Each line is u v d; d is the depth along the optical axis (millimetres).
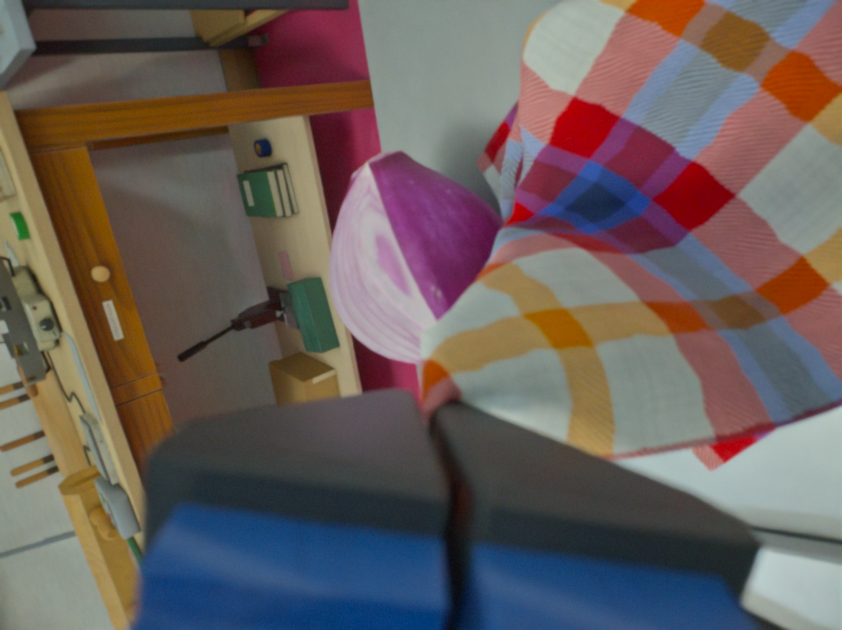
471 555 53
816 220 146
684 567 53
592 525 52
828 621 168
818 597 168
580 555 52
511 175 189
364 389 2178
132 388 1313
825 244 146
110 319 1260
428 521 51
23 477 1776
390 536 51
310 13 1711
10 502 1764
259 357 2223
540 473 61
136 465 1342
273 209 1691
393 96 251
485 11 203
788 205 150
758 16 138
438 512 51
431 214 185
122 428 1279
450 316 121
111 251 1242
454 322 116
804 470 170
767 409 128
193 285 2021
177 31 1866
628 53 151
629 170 171
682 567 53
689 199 165
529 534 52
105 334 1259
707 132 157
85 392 1313
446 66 224
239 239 2102
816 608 170
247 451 52
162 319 1971
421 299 213
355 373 1789
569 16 151
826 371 137
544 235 159
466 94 221
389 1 235
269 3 1431
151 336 1956
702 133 158
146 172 1870
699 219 163
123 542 1567
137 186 1859
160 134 1771
